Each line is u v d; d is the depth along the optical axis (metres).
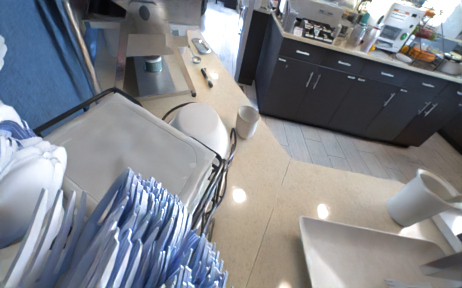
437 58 1.919
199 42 1.153
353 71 1.906
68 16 0.406
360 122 2.300
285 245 0.437
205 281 0.072
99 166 0.177
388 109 2.153
